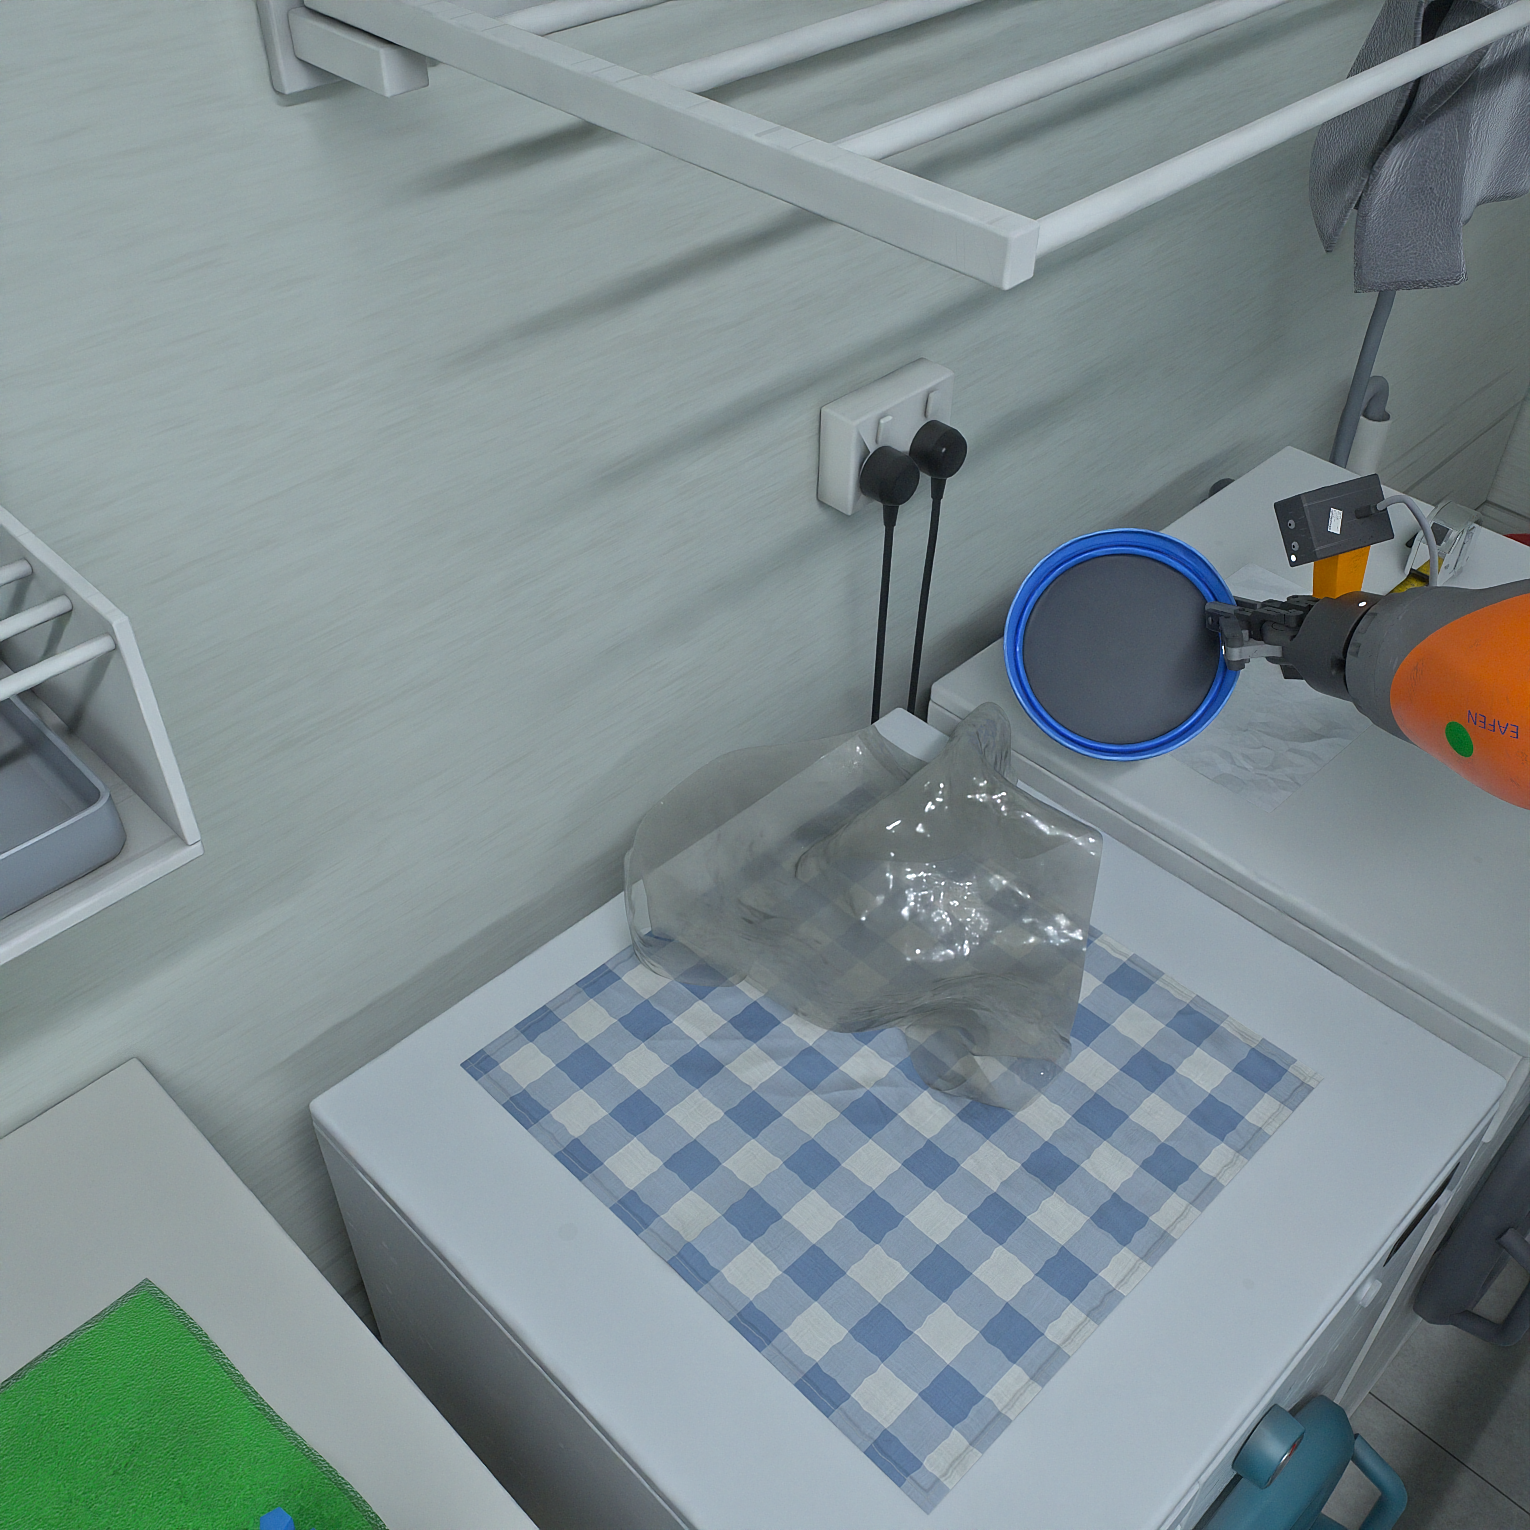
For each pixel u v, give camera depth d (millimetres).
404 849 1093
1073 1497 847
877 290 1168
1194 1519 945
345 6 697
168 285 766
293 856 1019
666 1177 993
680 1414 879
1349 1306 994
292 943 1058
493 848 1164
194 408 809
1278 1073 1059
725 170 571
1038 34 1157
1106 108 1266
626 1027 1083
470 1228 966
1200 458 1722
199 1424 818
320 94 775
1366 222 922
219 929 1003
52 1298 874
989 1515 839
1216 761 1299
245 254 788
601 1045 1071
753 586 1238
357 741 1009
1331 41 1478
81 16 678
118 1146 949
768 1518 837
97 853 552
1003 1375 897
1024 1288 938
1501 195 992
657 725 1237
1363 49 893
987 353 1316
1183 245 1465
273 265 802
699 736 1287
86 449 777
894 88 1073
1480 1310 1850
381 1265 1107
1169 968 1129
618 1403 883
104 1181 931
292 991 1082
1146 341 1504
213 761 932
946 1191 988
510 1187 988
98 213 725
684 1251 952
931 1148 1012
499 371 944
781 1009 1096
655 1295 933
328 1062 1148
